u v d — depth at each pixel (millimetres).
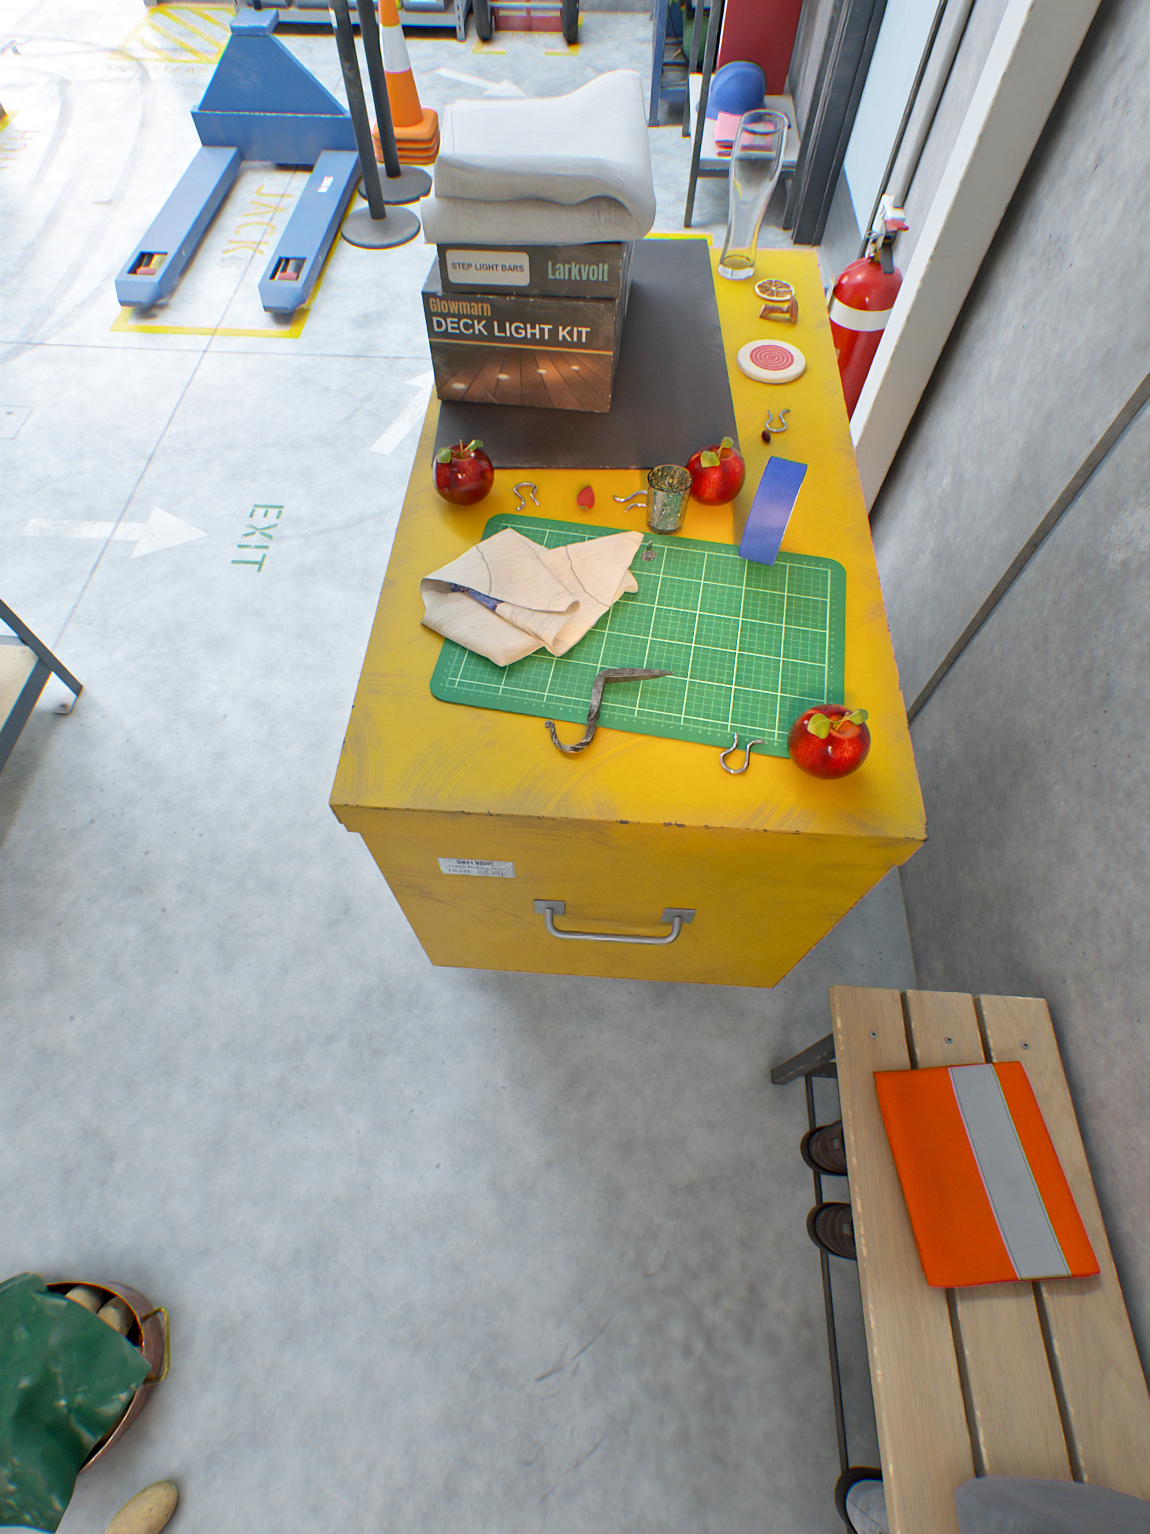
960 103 1589
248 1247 1327
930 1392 880
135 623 2036
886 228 1620
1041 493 1204
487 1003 1533
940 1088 1026
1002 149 1256
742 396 1094
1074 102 1189
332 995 1542
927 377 1595
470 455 940
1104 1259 943
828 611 886
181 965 1574
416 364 2607
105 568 2138
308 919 1622
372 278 2881
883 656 857
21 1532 1153
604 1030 1505
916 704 1636
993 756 1303
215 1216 1351
